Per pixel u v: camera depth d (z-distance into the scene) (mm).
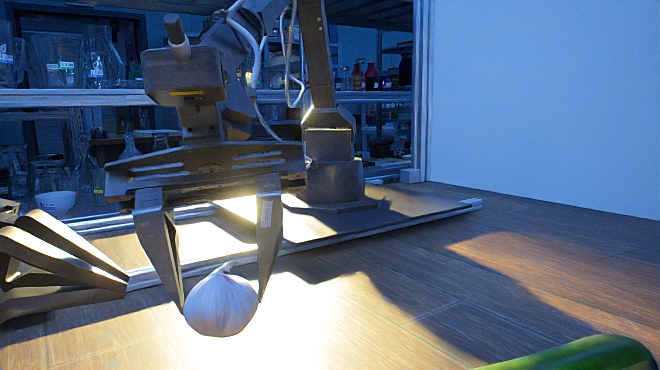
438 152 1168
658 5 730
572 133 871
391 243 670
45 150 10309
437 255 614
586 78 837
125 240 712
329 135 814
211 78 262
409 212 752
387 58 7949
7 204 312
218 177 330
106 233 754
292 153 343
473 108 1059
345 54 7422
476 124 1057
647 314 434
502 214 830
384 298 481
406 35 8123
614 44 791
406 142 2390
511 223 768
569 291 490
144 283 519
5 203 313
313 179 791
